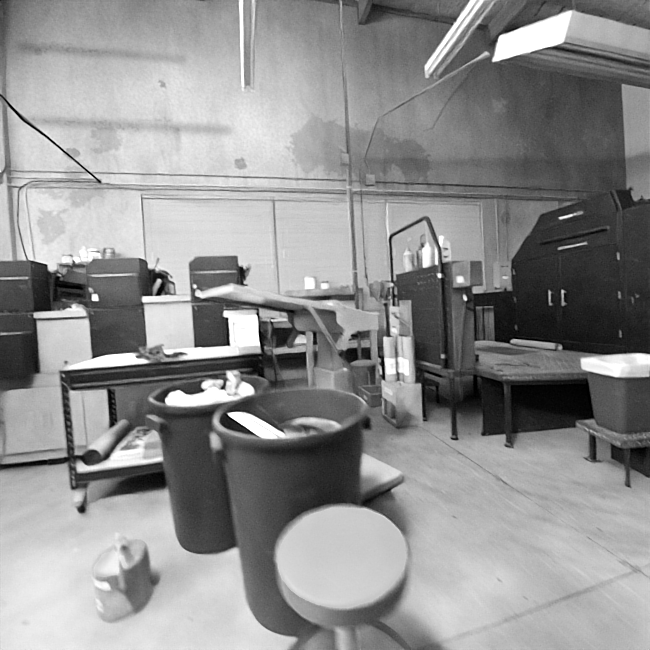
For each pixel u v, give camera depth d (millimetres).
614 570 1156
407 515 1565
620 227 2459
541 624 983
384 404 2918
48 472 2204
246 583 1064
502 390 2408
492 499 1643
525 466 1941
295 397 1450
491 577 1174
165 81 4362
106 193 4221
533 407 2425
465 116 5463
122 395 2381
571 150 6016
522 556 1261
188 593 1183
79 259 3934
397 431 2615
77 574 1290
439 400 3360
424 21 5256
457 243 5495
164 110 4367
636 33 1928
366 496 1672
